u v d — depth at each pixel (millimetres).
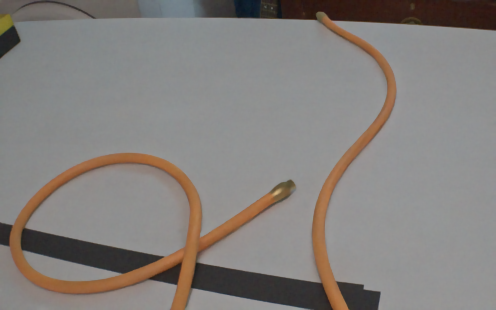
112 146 502
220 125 515
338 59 600
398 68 576
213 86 574
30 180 470
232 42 654
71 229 416
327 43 633
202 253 388
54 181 452
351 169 450
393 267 366
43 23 780
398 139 478
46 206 440
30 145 515
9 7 1173
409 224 397
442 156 455
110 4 1113
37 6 1127
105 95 580
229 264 379
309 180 443
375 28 656
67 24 762
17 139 526
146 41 680
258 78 579
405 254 375
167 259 372
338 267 370
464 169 440
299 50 623
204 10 1455
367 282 358
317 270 369
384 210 410
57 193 453
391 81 537
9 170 485
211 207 426
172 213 424
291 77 576
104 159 472
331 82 562
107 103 565
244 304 351
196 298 357
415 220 400
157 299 357
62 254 394
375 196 423
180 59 630
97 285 358
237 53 630
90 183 460
